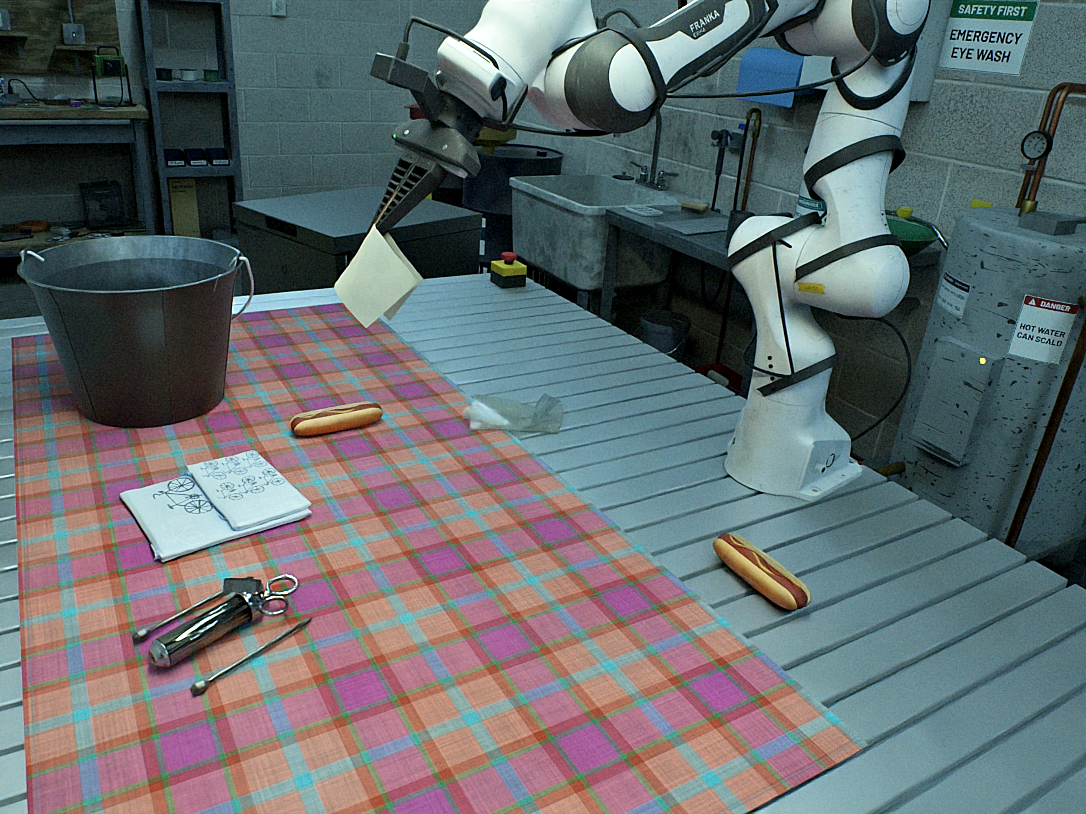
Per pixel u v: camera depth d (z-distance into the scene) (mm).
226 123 5042
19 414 1296
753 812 733
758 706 834
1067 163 2024
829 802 733
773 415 1200
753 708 831
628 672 867
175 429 1286
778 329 1163
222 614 859
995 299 1716
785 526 1151
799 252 1112
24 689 786
